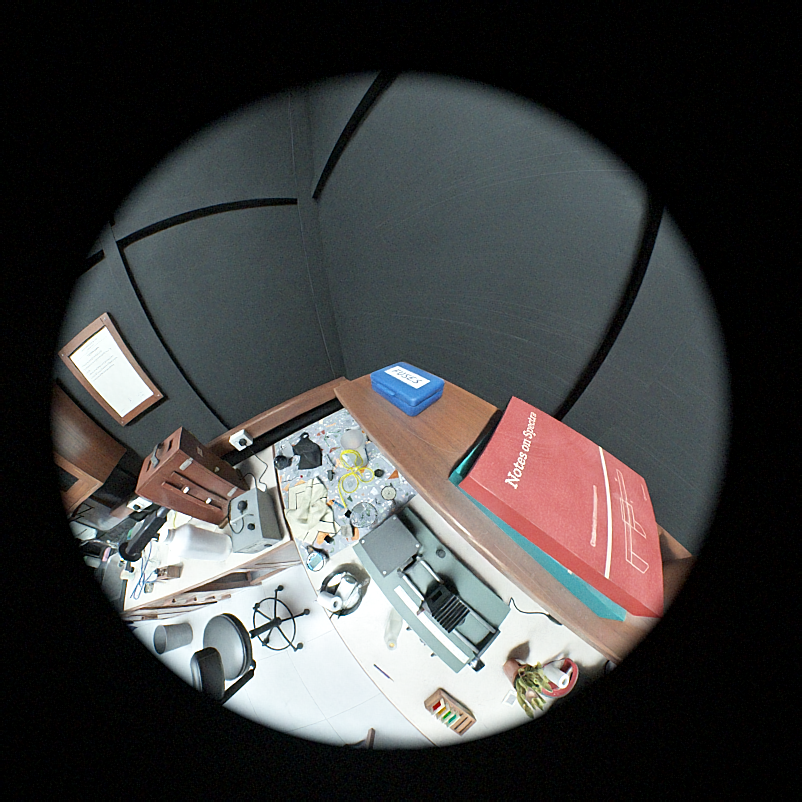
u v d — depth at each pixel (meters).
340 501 0.559
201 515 0.289
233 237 0.208
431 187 0.098
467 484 0.098
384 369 0.256
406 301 0.293
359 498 0.572
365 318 0.460
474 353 0.233
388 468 0.683
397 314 0.337
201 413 0.428
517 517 0.068
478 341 0.216
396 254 0.234
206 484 0.329
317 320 0.655
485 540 0.087
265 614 0.378
